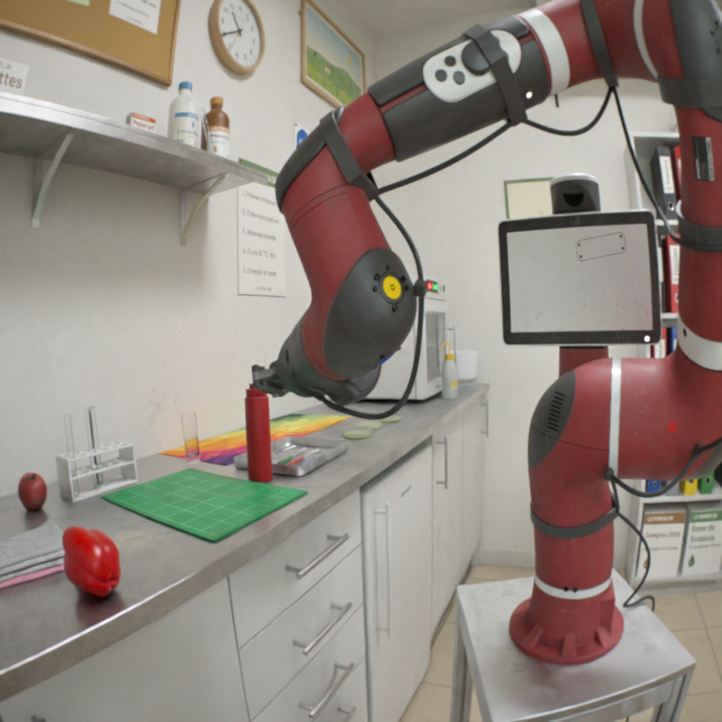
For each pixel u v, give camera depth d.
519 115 0.437
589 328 0.619
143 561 0.606
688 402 0.440
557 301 0.644
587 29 0.385
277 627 0.819
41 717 0.360
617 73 0.409
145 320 1.233
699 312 0.387
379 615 1.231
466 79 0.408
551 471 0.589
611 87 0.448
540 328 0.662
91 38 0.949
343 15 2.331
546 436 0.578
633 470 0.503
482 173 2.505
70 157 0.922
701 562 1.774
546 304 0.654
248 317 1.662
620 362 0.532
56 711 0.383
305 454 1.219
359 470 1.069
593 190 0.602
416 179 0.473
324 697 0.892
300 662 0.883
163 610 0.528
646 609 0.651
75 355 1.015
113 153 0.970
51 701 0.380
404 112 0.420
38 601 0.448
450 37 2.511
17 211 0.835
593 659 0.568
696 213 0.344
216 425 1.503
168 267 1.310
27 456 0.872
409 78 0.416
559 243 0.636
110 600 0.489
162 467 1.112
